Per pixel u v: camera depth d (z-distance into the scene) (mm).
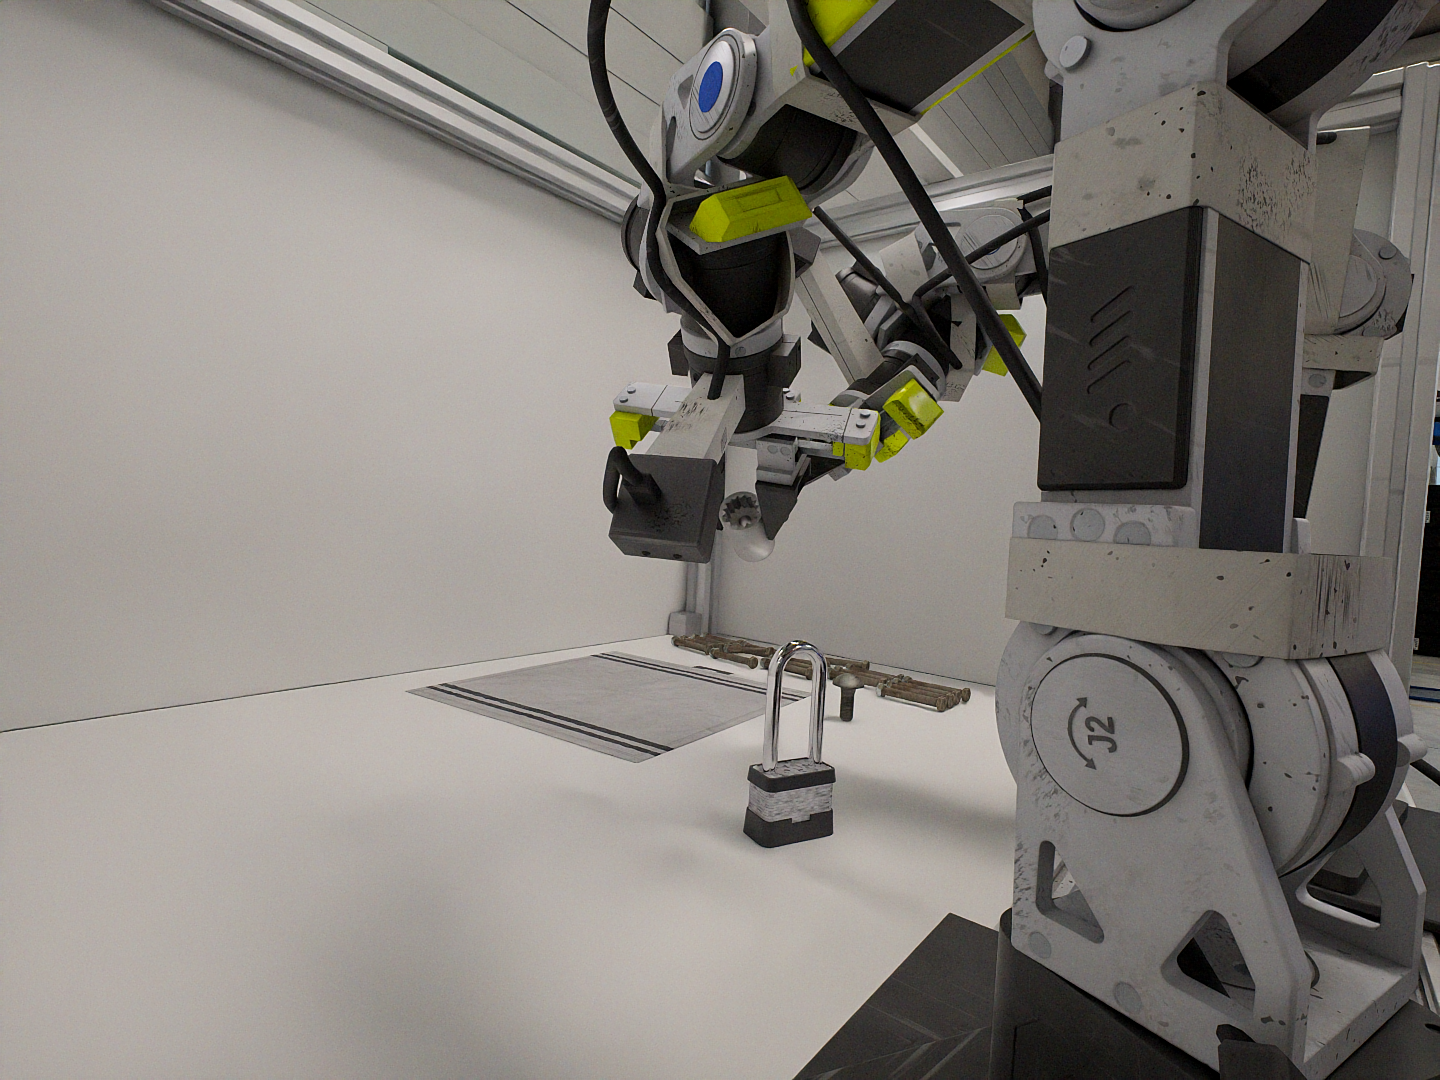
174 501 646
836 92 297
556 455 972
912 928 364
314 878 380
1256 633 153
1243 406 179
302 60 677
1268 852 149
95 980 294
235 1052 261
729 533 482
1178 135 168
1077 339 188
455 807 476
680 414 361
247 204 674
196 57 636
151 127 615
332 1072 254
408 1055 264
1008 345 255
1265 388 185
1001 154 3020
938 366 524
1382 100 669
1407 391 664
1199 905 154
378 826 443
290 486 719
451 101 781
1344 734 151
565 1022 285
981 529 936
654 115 1395
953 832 480
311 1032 273
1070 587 181
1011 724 205
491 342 884
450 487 854
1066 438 190
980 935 315
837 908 379
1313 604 152
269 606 711
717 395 372
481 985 304
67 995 285
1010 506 913
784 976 321
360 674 786
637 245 424
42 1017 273
